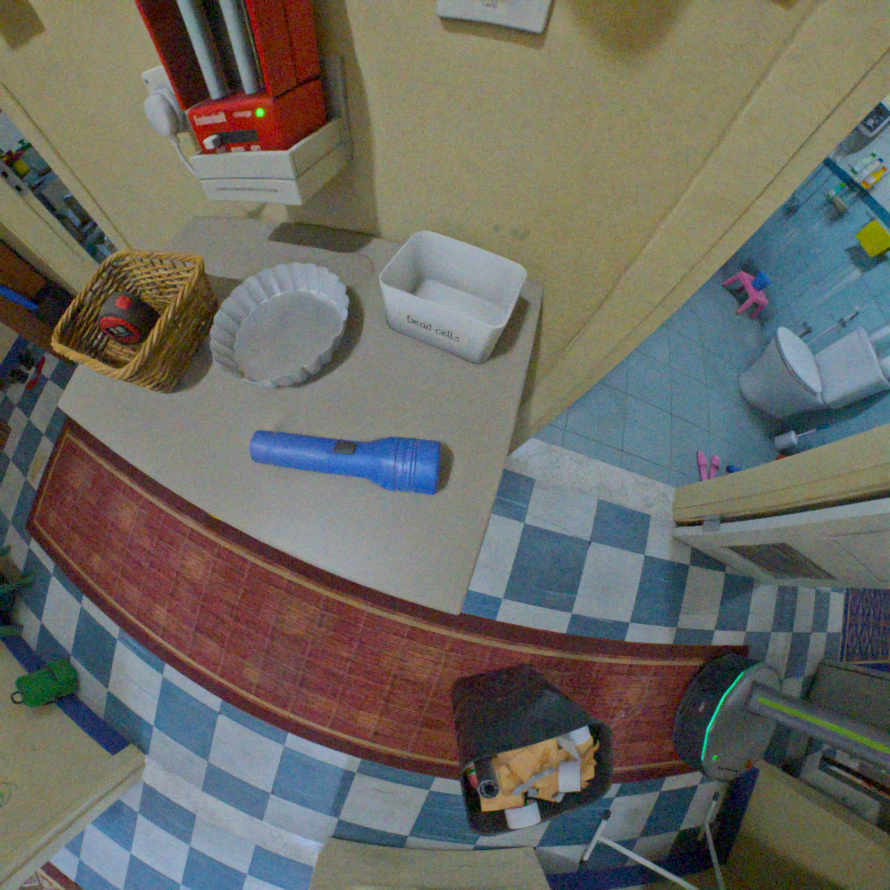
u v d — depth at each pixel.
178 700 0.742
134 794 0.502
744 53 0.078
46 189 0.878
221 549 0.992
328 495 0.257
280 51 0.120
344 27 0.139
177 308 0.224
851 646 0.931
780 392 1.225
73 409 0.249
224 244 0.348
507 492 1.175
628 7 0.087
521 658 0.964
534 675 0.834
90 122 0.195
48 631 0.683
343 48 0.158
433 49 0.154
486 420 0.292
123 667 0.734
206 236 0.354
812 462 0.576
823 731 0.353
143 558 0.921
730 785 0.682
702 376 1.481
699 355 1.534
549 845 0.629
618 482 1.222
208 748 0.686
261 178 0.214
